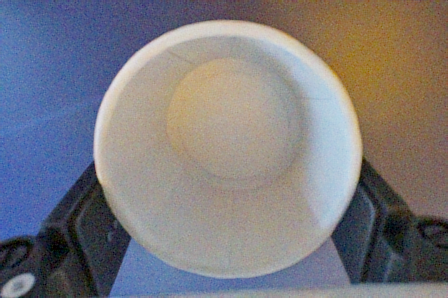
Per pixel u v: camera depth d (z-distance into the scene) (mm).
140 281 150
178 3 111
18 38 119
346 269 87
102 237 81
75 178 135
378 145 122
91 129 128
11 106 127
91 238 75
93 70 121
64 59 120
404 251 64
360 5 107
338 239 93
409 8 106
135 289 152
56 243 68
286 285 145
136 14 113
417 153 121
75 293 70
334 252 137
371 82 115
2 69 123
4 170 137
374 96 116
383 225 68
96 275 76
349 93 116
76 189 78
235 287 147
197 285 148
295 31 111
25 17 116
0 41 120
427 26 108
